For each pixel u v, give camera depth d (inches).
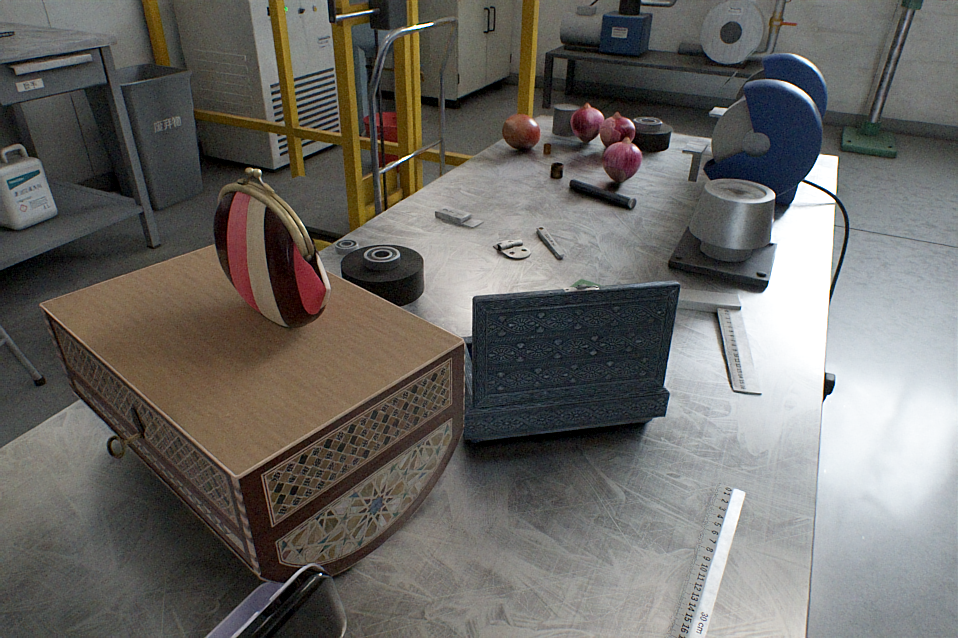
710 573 20.31
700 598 19.55
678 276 37.22
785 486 23.56
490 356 22.66
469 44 189.01
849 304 100.50
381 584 19.78
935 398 80.97
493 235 41.42
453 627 18.64
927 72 173.51
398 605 19.20
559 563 20.56
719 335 32.03
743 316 33.62
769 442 25.53
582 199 47.01
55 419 25.79
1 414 74.76
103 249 111.14
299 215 103.19
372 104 83.68
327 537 18.73
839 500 66.34
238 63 132.75
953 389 82.62
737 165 43.45
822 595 56.92
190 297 22.30
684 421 26.50
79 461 23.87
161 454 19.00
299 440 16.44
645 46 189.10
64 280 101.71
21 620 18.52
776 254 39.95
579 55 187.69
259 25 128.37
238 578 19.85
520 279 36.51
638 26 181.19
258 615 15.16
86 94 116.85
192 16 132.25
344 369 18.99
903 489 67.80
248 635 14.68
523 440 25.34
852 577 58.54
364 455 18.67
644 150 56.80
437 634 18.45
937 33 168.82
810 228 43.46
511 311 22.00
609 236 41.67
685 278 37.03
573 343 23.09
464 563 20.49
